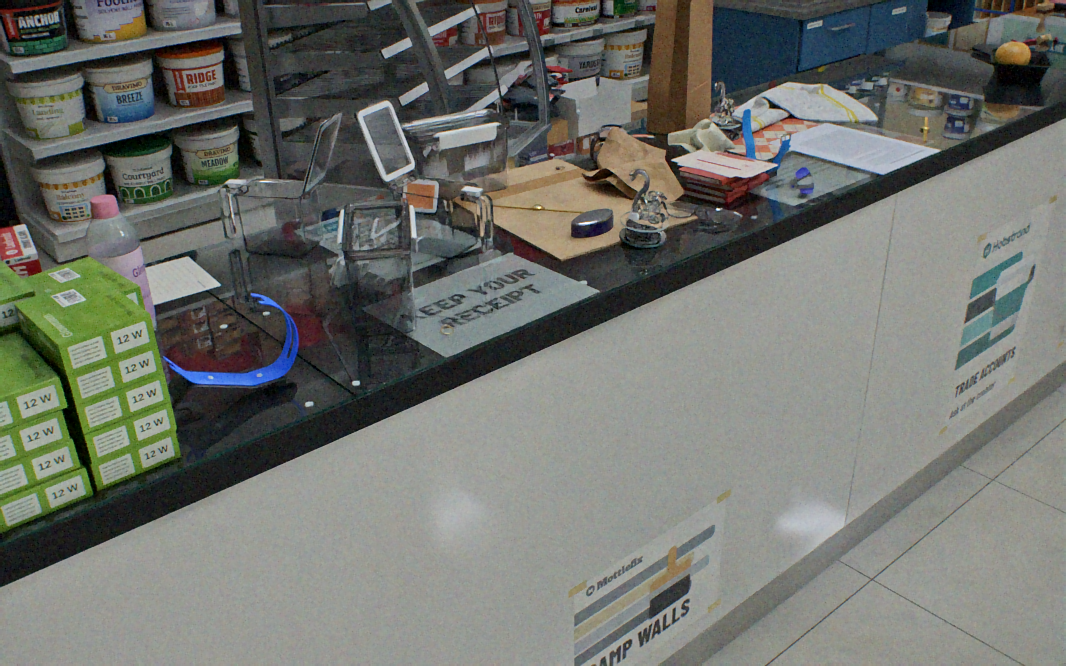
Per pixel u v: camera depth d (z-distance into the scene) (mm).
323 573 1390
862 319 2154
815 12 4348
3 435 1024
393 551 1465
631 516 1838
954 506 2686
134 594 1201
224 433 1231
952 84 2571
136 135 4359
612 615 1915
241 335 1458
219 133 4604
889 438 2465
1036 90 2504
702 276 1670
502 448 1541
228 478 1195
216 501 1232
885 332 2248
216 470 1180
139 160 4406
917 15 4915
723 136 1999
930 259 2269
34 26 3987
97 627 1183
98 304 1107
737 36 4611
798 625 2323
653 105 2201
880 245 2093
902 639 2271
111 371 1077
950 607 2354
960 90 2518
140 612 1216
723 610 2208
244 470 1206
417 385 1340
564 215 1796
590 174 1926
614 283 1574
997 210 2417
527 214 1805
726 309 1803
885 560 2508
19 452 1042
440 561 1540
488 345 1400
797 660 2228
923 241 2215
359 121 1606
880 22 4724
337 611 1434
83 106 4278
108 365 1072
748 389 1948
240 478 1206
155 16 4379
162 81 4790
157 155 4448
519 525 1634
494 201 1868
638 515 1852
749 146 1965
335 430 1276
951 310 2441
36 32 4001
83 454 1115
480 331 1445
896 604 2370
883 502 2578
